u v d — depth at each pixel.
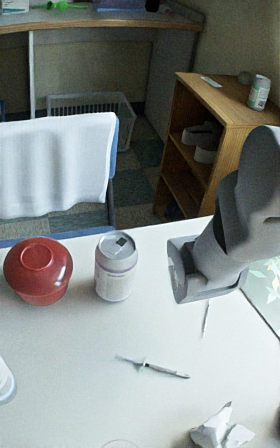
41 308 0.536
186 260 0.405
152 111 2.426
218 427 0.367
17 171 0.834
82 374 0.463
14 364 0.457
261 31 1.179
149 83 2.392
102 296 0.544
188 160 1.316
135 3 1.605
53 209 0.947
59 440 0.381
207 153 1.279
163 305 0.567
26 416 0.400
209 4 1.479
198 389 0.460
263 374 0.480
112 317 0.541
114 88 2.374
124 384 0.458
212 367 0.489
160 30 2.042
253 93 1.060
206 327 0.538
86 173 0.910
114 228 1.059
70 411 0.417
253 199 0.226
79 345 0.497
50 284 0.478
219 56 1.522
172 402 0.443
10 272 0.481
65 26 1.391
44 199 0.912
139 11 1.636
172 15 1.558
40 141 0.794
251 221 0.242
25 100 2.216
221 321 0.552
